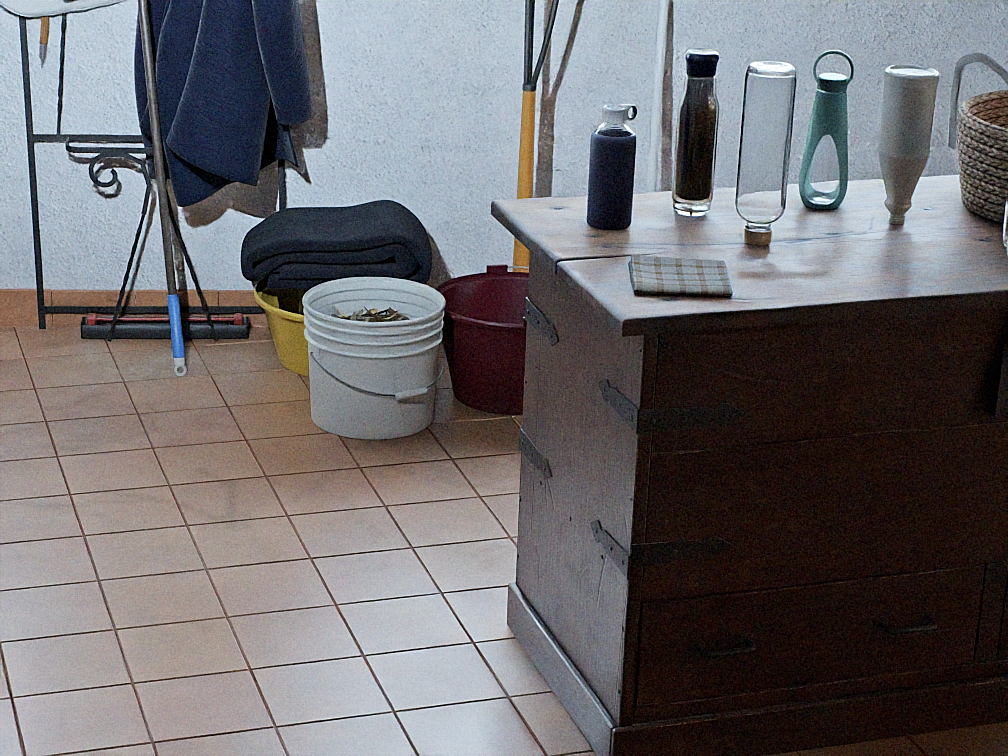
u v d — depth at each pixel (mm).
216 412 4792
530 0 4928
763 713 3464
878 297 3237
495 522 4303
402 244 4978
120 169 5157
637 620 3343
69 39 5035
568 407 3520
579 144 5250
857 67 5252
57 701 3579
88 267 5235
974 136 3604
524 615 3785
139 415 4762
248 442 4641
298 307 5065
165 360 5083
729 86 5236
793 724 3490
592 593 3478
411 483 4467
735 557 3359
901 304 3238
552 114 5217
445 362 4753
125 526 4223
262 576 4040
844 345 3285
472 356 4786
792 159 5319
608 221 3503
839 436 3344
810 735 3509
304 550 4153
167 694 3615
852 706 3514
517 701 3636
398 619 3898
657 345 3186
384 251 4957
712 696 3445
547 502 3660
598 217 3506
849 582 3443
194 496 4367
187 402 4841
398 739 3505
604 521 3398
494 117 5205
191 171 4965
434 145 5214
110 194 5176
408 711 3591
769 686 3466
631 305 3158
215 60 4779
